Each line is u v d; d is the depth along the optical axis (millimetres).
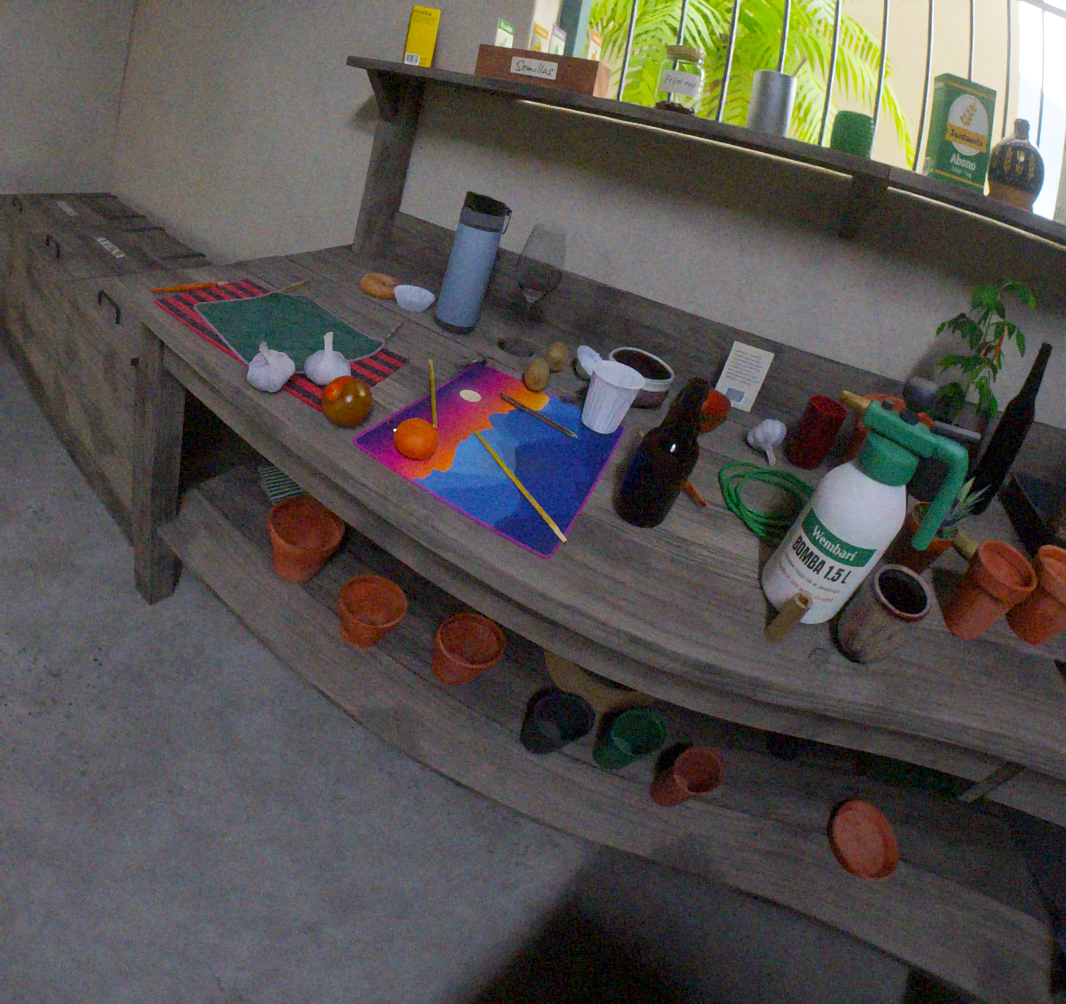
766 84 663
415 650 713
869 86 1292
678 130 800
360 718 557
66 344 1278
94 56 2150
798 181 723
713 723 425
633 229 929
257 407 615
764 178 766
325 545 907
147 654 810
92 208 1879
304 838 408
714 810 222
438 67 1232
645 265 910
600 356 890
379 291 1021
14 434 1396
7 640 713
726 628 278
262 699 757
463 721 551
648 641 289
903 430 258
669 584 352
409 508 466
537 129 1069
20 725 513
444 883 288
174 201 1968
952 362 421
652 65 1405
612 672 336
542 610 359
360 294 1032
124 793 438
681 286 861
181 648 851
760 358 693
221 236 1766
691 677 250
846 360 631
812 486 472
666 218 887
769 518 423
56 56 2022
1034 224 293
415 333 892
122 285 853
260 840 392
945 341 489
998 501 251
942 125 461
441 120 1225
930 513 194
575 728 482
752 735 354
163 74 2052
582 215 1000
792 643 229
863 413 309
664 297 881
